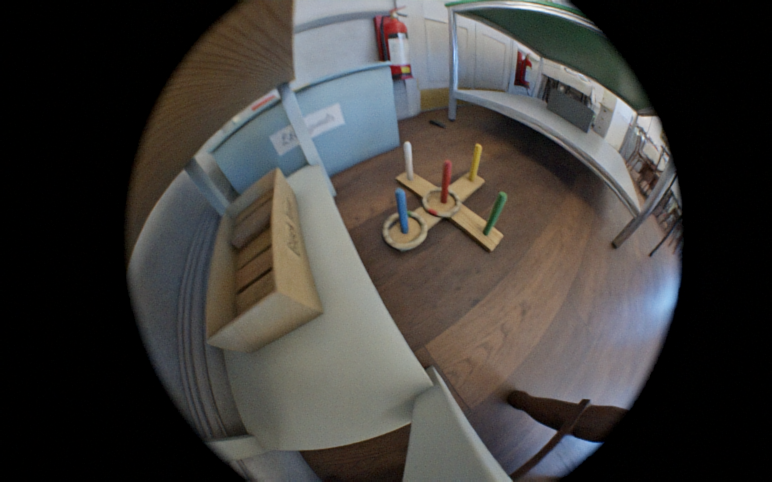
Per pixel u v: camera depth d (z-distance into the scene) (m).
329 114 0.497
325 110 0.476
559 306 0.291
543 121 0.467
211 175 0.341
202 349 0.115
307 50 0.426
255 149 0.404
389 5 0.355
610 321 0.195
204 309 0.176
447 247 0.434
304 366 0.169
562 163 0.658
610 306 0.221
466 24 0.562
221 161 0.324
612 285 0.252
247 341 0.144
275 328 0.167
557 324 0.268
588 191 0.515
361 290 0.233
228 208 0.263
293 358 0.175
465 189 0.528
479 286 0.365
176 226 0.146
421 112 1.136
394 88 0.858
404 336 0.322
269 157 0.463
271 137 0.419
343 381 0.160
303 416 0.121
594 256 0.333
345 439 0.107
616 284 0.245
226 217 0.254
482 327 0.311
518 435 0.134
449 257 0.417
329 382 0.158
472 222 0.449
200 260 0.218
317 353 0.182
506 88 1.248
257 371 0.152
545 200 0.497
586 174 0.604
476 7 0.226
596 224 0.400
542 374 0.212
